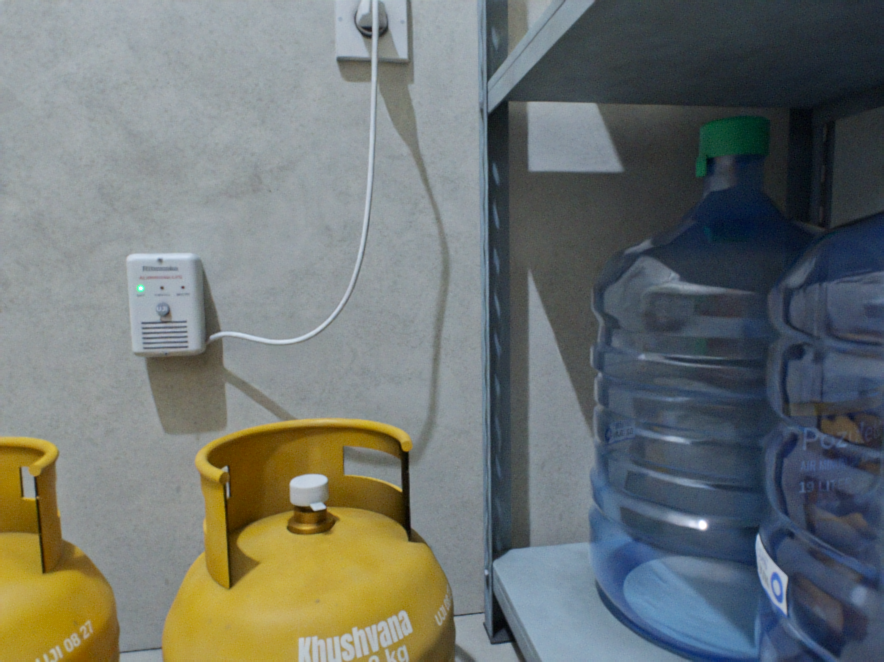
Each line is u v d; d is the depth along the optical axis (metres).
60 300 0.696
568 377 0.804
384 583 0.504
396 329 0.761
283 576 0.499
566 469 0.817
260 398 0.743
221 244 0.717
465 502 0.799
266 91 0.708
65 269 0.693
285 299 0.735
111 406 0.716
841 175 0.749
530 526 0.817
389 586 0.504
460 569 0.807
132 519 0.733
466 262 0.766
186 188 0.705
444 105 0.742
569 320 0.796
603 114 0.775
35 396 0.702
